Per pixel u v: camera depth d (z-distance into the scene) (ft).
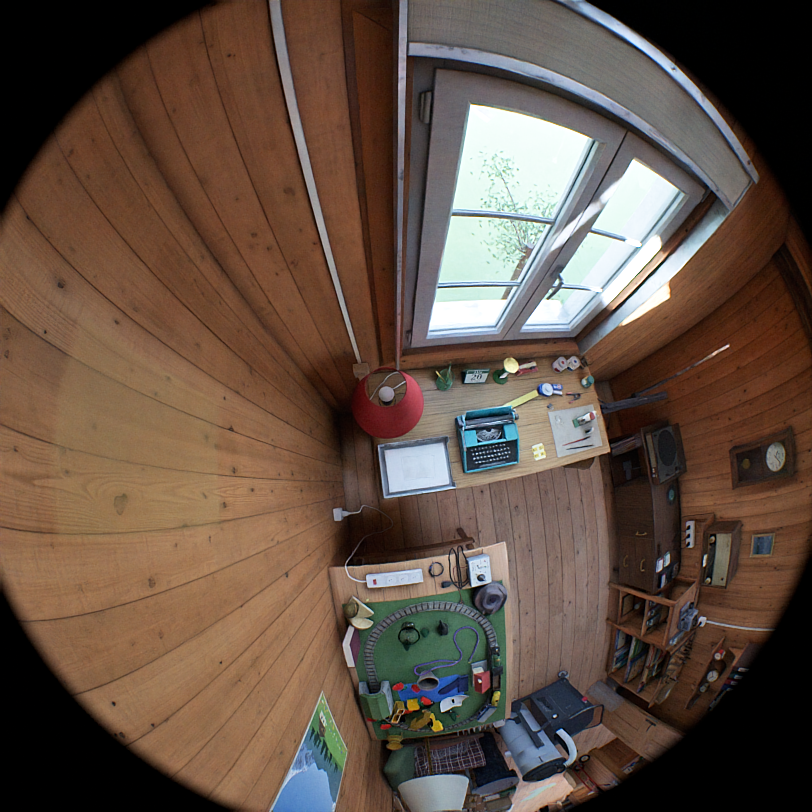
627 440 5.564
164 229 1.074
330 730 1.602
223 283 1.940
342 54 0.540
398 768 1.924
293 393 3.751
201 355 1.648
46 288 0.320
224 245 1.689
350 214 1.724
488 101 0.872
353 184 1.471
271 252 1.914
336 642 3.196
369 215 1.706
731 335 2.568
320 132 1.039
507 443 4.244
